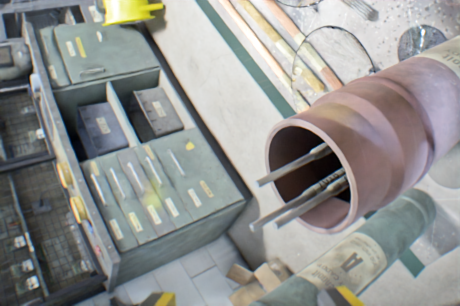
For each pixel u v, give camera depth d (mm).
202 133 2423
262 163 2079
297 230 1925
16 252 1820
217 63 2288
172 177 2024
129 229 1694
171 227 1789
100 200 1752
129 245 1629
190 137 2284
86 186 1752
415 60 223
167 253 1960
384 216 425
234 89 2189
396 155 155
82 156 2510
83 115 2234
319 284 327
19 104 2603
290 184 181
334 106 170
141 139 2552
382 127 159
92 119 2241
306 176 188
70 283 1820
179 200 1929
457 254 1241
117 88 2504
